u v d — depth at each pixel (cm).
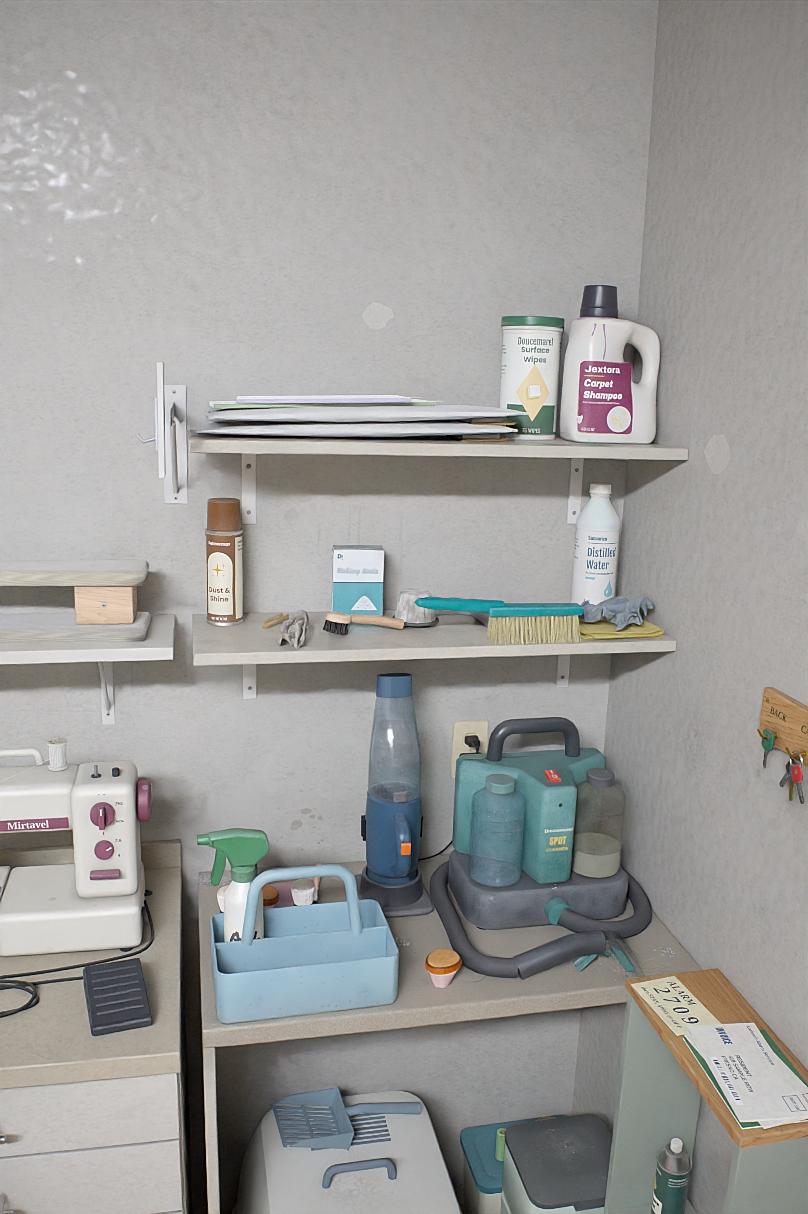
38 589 169.1
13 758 174.8
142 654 153.4
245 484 172.0
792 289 133.3
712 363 154.7
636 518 182.8
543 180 171.3
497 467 181.4
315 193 164.0
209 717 180.7
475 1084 211.6
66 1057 131.5
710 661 157.3
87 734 176.6
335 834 191.2
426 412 154.1
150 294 162.2
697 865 162.2
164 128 156.9
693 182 158.8
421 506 180.0
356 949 154.4
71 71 152.1
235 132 159.2
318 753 186.7
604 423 166.1
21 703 172.9
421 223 168.7
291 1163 177.0
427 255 170.1
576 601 183.8
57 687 173.6
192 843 185.5
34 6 148.9
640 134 173.0
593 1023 206.1
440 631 169.0
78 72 152.4
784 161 134.0
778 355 137.1
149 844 182.0
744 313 145.3
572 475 184.2
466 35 163.2
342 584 172.5
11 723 173.3
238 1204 191.0
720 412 152.7
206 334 165.5
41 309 159.2
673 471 168.3
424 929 169.9
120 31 152.3
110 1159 137.4
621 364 165.8
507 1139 183.1
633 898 177.6
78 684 174.3
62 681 173.6
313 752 186.4
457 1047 208.4
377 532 179.4
